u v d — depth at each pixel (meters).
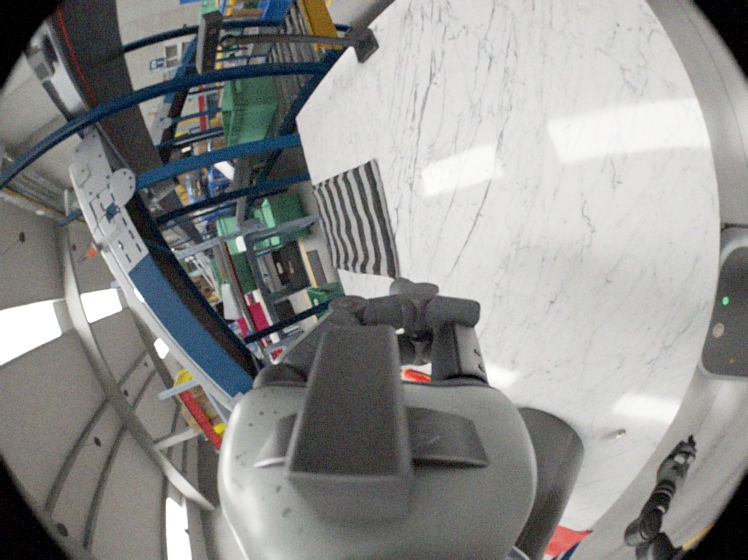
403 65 0.327
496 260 0.347
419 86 0.326
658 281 0.156
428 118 0.343
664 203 0.130
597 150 0.178
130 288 0.612
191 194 4.445
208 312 1.297
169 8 1.724
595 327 0.241
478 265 0.377
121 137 0.723
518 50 0.187
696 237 0.102
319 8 0.708
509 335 0.367
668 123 0.090
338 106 0.503
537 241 0.284
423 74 0.309
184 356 0.729
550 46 0.154
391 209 0.496
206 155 0.744
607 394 0.232
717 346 0.208
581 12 0.094
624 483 0.182
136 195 0.996
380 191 0.488
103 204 0.509
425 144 0.370
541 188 0.254
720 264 0.201
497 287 0.361
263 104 1.274
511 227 0.309
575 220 0.232
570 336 0.276
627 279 0.192
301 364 0.077
